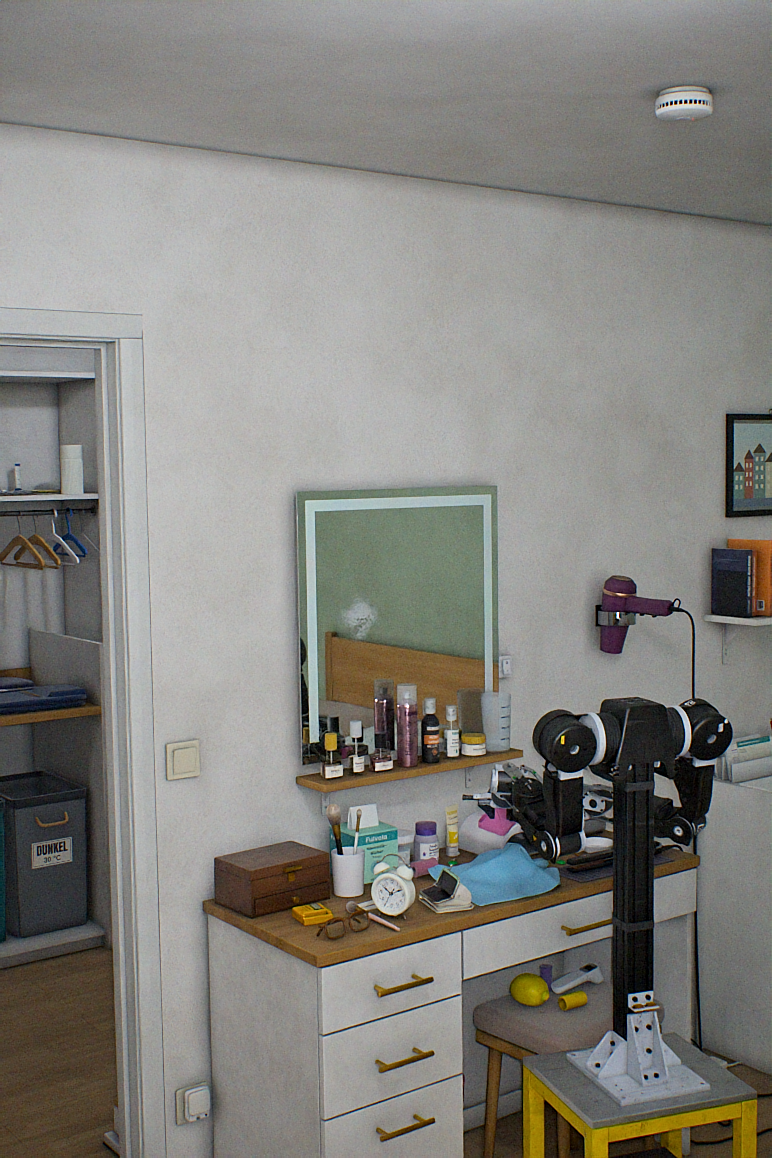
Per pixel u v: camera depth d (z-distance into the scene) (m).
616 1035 2.909
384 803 3.468
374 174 3.345
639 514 3.941
